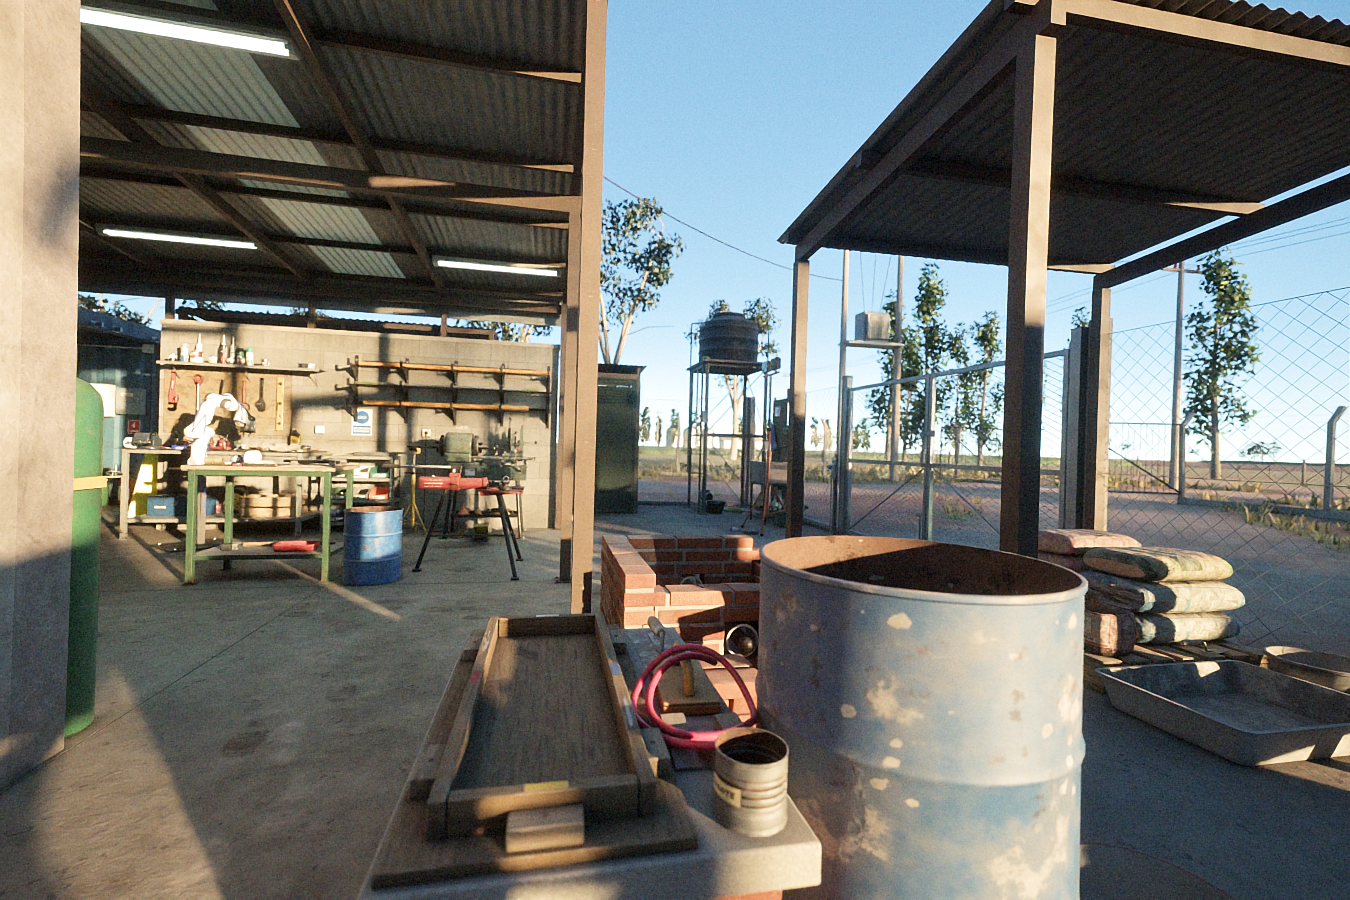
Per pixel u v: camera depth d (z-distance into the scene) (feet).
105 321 23.573
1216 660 8.733
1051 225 10.750
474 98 11.496
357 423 21.623
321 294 21.200
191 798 5.486
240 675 8.263
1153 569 9.284
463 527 22.427
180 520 18.606
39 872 4.566
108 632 9.916
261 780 5.783
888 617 2.901
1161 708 7.353
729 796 2.723
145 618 10.690
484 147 13.160
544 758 3.179
